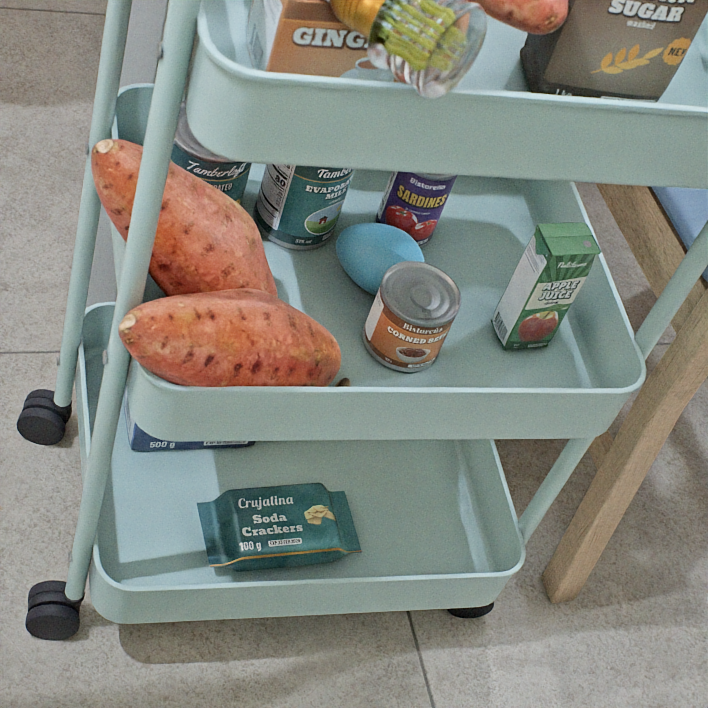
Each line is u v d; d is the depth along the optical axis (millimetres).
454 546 1348
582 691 1380
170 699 1263
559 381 1135
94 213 1162
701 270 1018
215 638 1314
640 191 1244
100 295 1438
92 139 1101
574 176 848
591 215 1868
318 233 1144
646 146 839
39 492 1369
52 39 1819
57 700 1235
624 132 825
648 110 810
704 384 1711
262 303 973
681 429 1651
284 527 1260
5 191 1620
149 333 909
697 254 1007
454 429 1051
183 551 1267
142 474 1310
